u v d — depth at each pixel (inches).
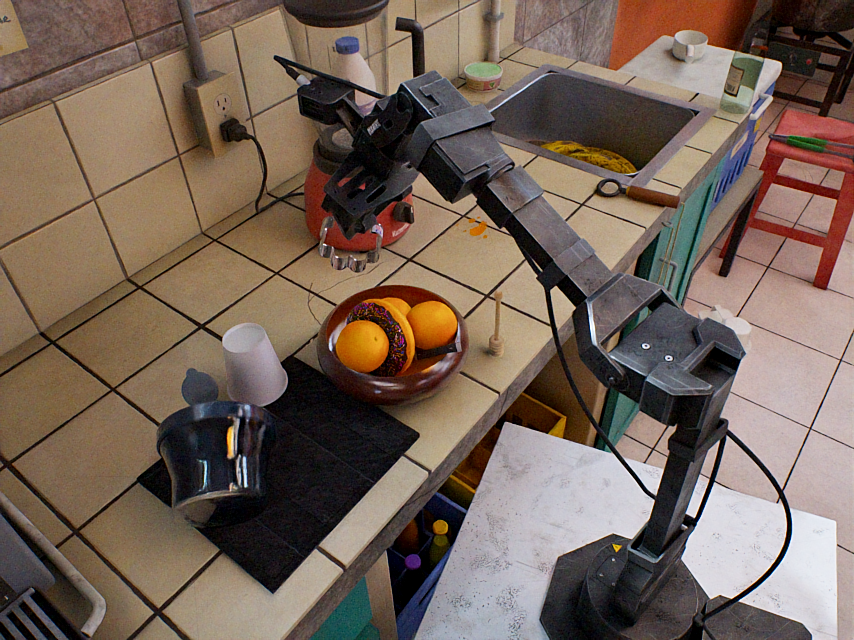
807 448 74.81
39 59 34.02
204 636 26.74
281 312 40.29
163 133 40.66
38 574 26.56
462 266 43.00
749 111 57.09
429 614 33.39
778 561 26.72
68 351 38.34
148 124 39.62
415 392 33.05
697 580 34.30
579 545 35.83
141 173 40.56
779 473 72.60
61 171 36.59
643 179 49.66
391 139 25.30
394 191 27.67
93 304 41.19
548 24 73.82
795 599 33.46
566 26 77.30
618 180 49.63
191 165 43.22
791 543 35.61
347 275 42.62
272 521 30.17
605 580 31.09
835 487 71.19
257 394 34.48
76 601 27.86
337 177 26.88
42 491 31.71
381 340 32.84
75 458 33.03
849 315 89.84
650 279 53.81
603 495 37.97
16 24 32.30
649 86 60.79
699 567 34.79
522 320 39.33
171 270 43.39
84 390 36.20
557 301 40.43
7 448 33.55
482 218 46.71
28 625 25.06
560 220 23.77
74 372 37.16
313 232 44.45
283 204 48.50
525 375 37.66
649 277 53.24
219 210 46.58
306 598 27.77
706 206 59.84
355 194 27.74
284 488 31.38
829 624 32.54
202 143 42.63
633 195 47.57
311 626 28.47
